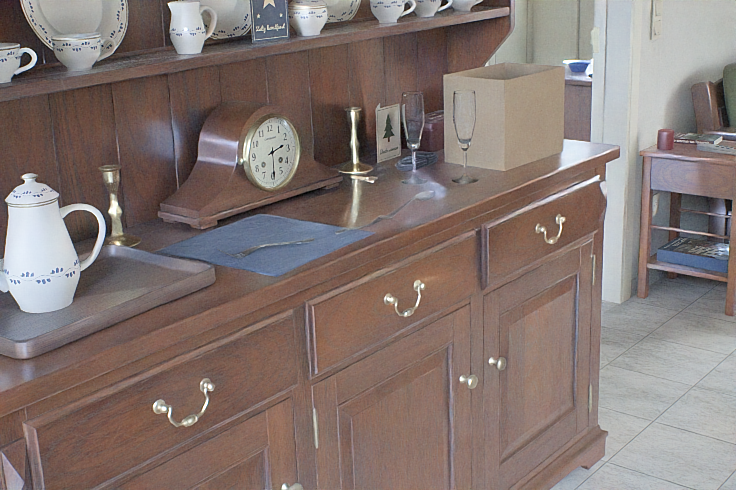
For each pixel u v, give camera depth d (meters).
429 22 2.484
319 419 1.967
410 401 2.198
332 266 1.880
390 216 2.135
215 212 2.123
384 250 1.994
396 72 2.740
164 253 1.957
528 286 2.513
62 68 1.846
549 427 2.721
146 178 2.150
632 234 4.111
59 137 1.973
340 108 2.589
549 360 2.661
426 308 2.160
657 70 4.064
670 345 3.722
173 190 2.212
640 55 3.926
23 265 1.615
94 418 1.531
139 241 2.026
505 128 2.461
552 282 2.605
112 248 1.918
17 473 1.441
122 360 1.538
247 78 2.327
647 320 3.957
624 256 4.092
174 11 1.961
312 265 1.856
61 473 1.501
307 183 2.326
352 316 1.970
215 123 2.196
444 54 2.894
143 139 2.128
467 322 2.323
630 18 3.807
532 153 2.566
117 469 1.581
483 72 2.658
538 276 2.544
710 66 4.470
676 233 4.323
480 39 2.828
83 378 1.488
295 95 2.456
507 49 7.084
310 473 1.972
